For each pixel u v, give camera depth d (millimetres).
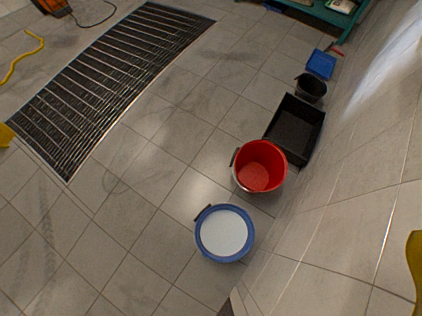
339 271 357
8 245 1086
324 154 940
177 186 1242
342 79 1370
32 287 1006
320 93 1375
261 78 1541
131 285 1028
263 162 1257
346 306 290
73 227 1136
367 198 409
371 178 434
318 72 1507
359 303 272
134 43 1715
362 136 601
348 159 629
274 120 1400
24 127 1420
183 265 1078
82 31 1825
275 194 1224
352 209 447
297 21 1854
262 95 1481
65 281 1019
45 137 1390
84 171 1270
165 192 1228
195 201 1210
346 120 851
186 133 1367
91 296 995
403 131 395
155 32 1774
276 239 910
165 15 1902
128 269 1061
